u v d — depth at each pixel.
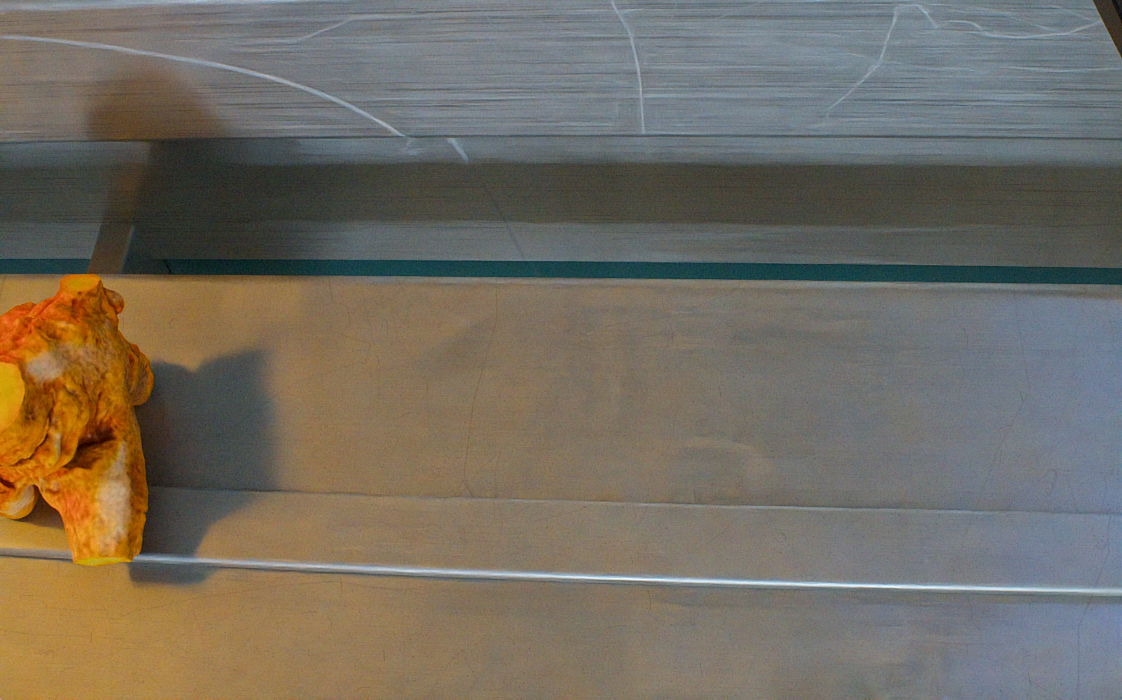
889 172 0.326
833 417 0.294
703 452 0.293
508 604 0.283
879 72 0.289
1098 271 0.351
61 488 0.285
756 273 0.364
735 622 0.276
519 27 0.289
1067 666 0.265
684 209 0.342
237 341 0.318
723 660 0.273
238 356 0.316
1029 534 0.274
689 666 0.273
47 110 0.319
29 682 0.286
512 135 0.313
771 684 0.270
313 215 0.356
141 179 0.352
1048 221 0.333
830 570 0.276
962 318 0.301
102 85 0.312
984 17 0.275
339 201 0.351
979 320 0.300
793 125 0.302
